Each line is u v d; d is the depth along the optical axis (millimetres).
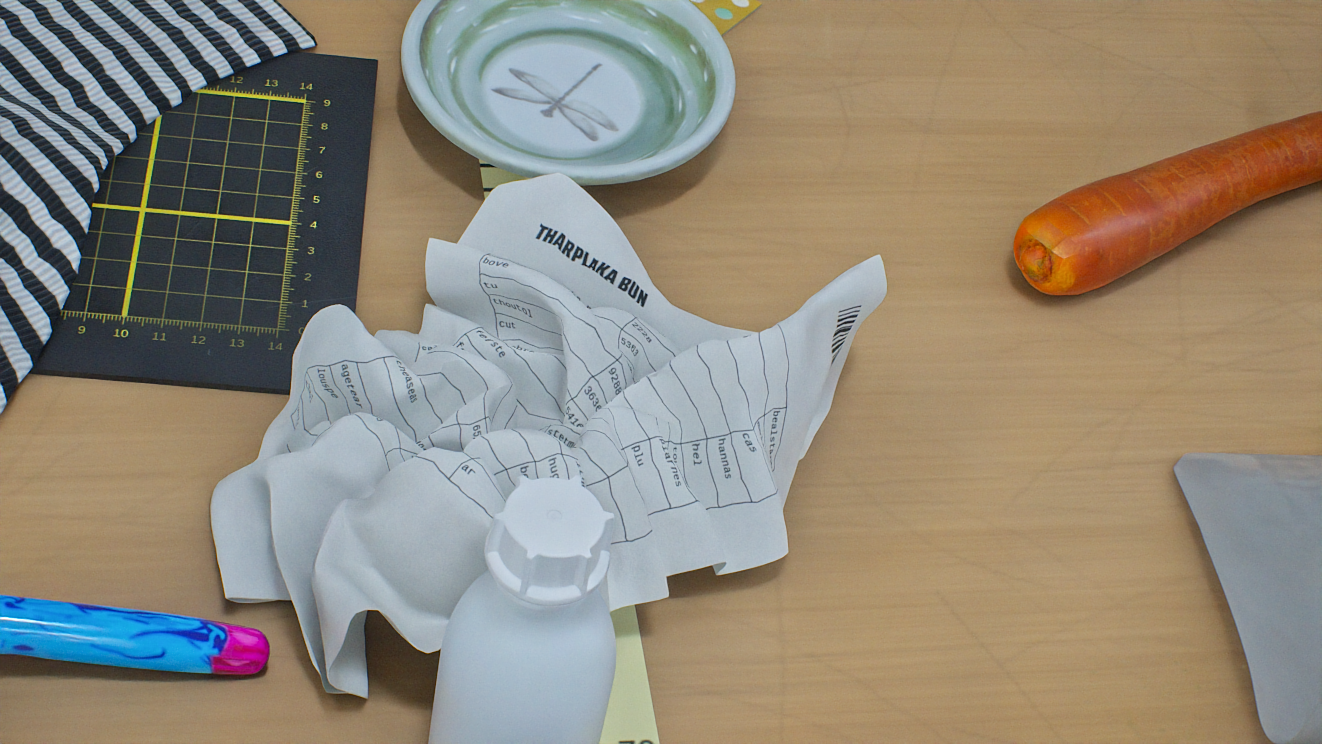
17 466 623
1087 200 704
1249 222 750
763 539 621
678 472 610
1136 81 786
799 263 710
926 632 629
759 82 760
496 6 743
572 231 675
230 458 634
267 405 647
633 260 680
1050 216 699
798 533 645
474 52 734
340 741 583
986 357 697
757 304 697
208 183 694
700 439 621
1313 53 809
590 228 676
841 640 624
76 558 607
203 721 581
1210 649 639
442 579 577
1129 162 760
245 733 581
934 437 674
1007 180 747
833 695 612
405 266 687
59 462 625
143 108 706
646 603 623
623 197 718
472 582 577
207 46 726
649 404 622
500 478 581
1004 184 745
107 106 704
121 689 584
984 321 706
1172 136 771
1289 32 814
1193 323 718
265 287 671
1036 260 701
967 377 690
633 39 747
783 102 755
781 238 716
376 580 586
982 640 630
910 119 759
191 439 636
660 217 715
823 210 726
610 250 674
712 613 624
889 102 762
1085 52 792
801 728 605
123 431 635
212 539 616
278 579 606
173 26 731
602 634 542
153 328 656
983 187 743
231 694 587
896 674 619
